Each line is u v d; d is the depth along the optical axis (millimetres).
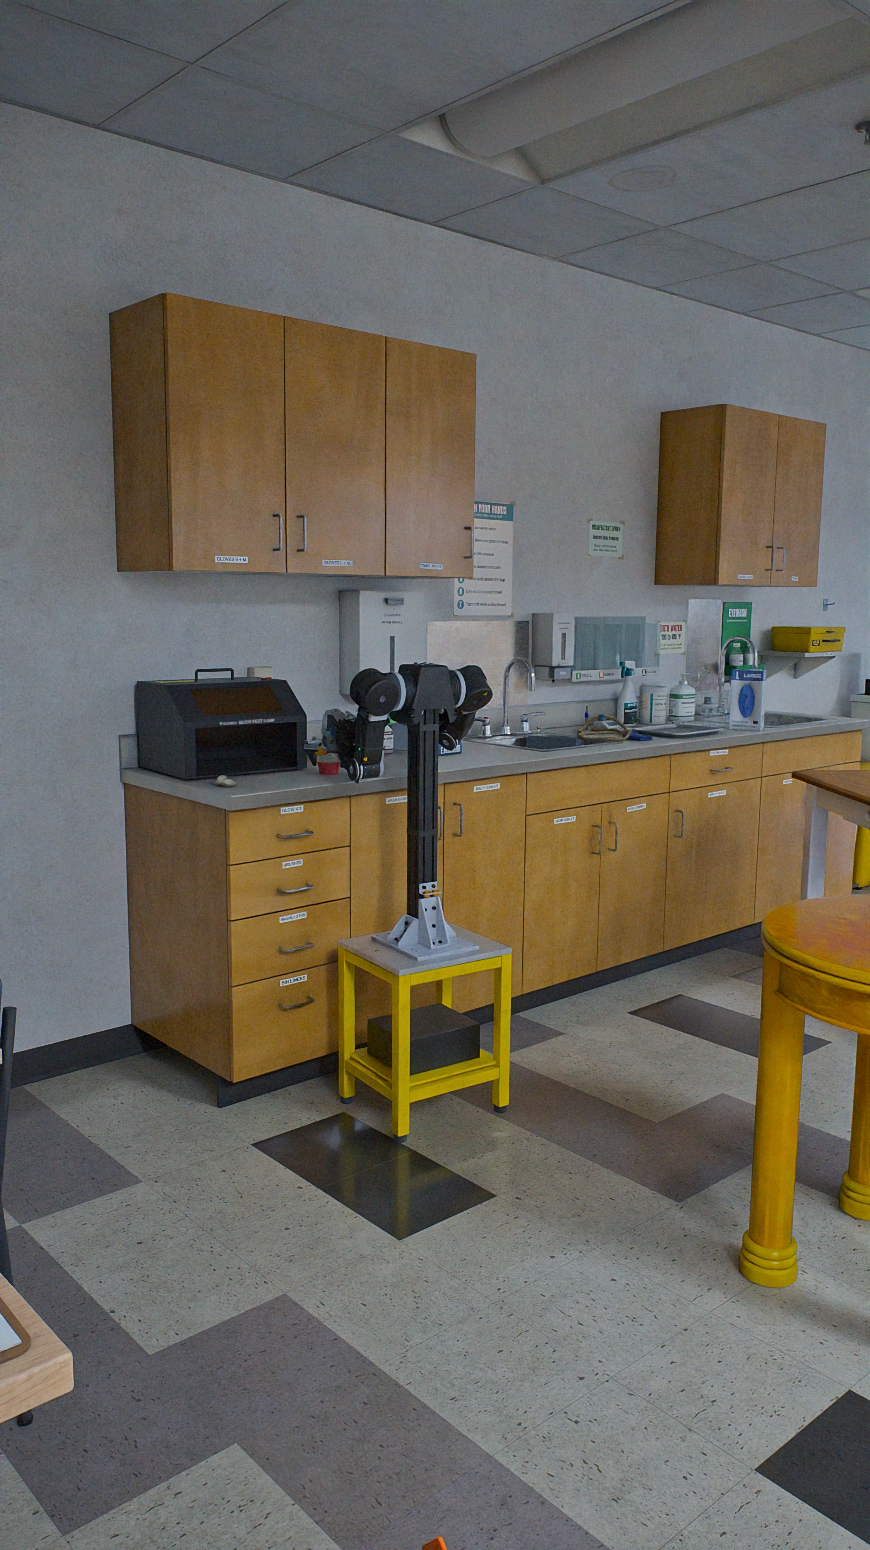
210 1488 1874
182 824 3264
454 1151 3024
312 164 3476
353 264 3832
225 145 3336
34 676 3291
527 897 3883
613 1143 3078
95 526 3356
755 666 5136
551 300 4446
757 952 4765
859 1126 2703
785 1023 2364
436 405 3712
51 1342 686
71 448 3282
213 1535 1781
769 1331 2292
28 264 3143
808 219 3928
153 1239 2597
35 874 3363
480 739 4291
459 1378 2145
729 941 4847
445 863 3615
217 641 3666
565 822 3964
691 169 3485
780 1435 2007
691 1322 2318
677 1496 1868
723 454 4740
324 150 3366
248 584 3715
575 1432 2009
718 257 4374
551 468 4556
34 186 3129
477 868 3711
